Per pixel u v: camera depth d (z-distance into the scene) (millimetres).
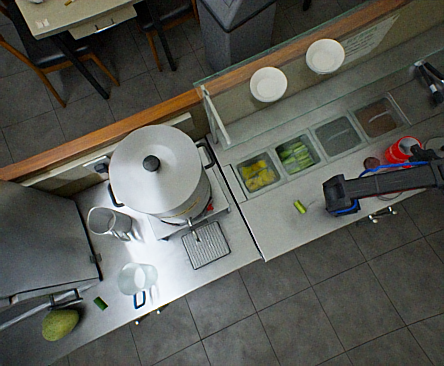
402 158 1132
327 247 1983
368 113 1290
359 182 755
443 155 1178
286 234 1157
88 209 1248
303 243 1145
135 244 1203
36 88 2389
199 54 2381
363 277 1929
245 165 1285
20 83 2405
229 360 1865
